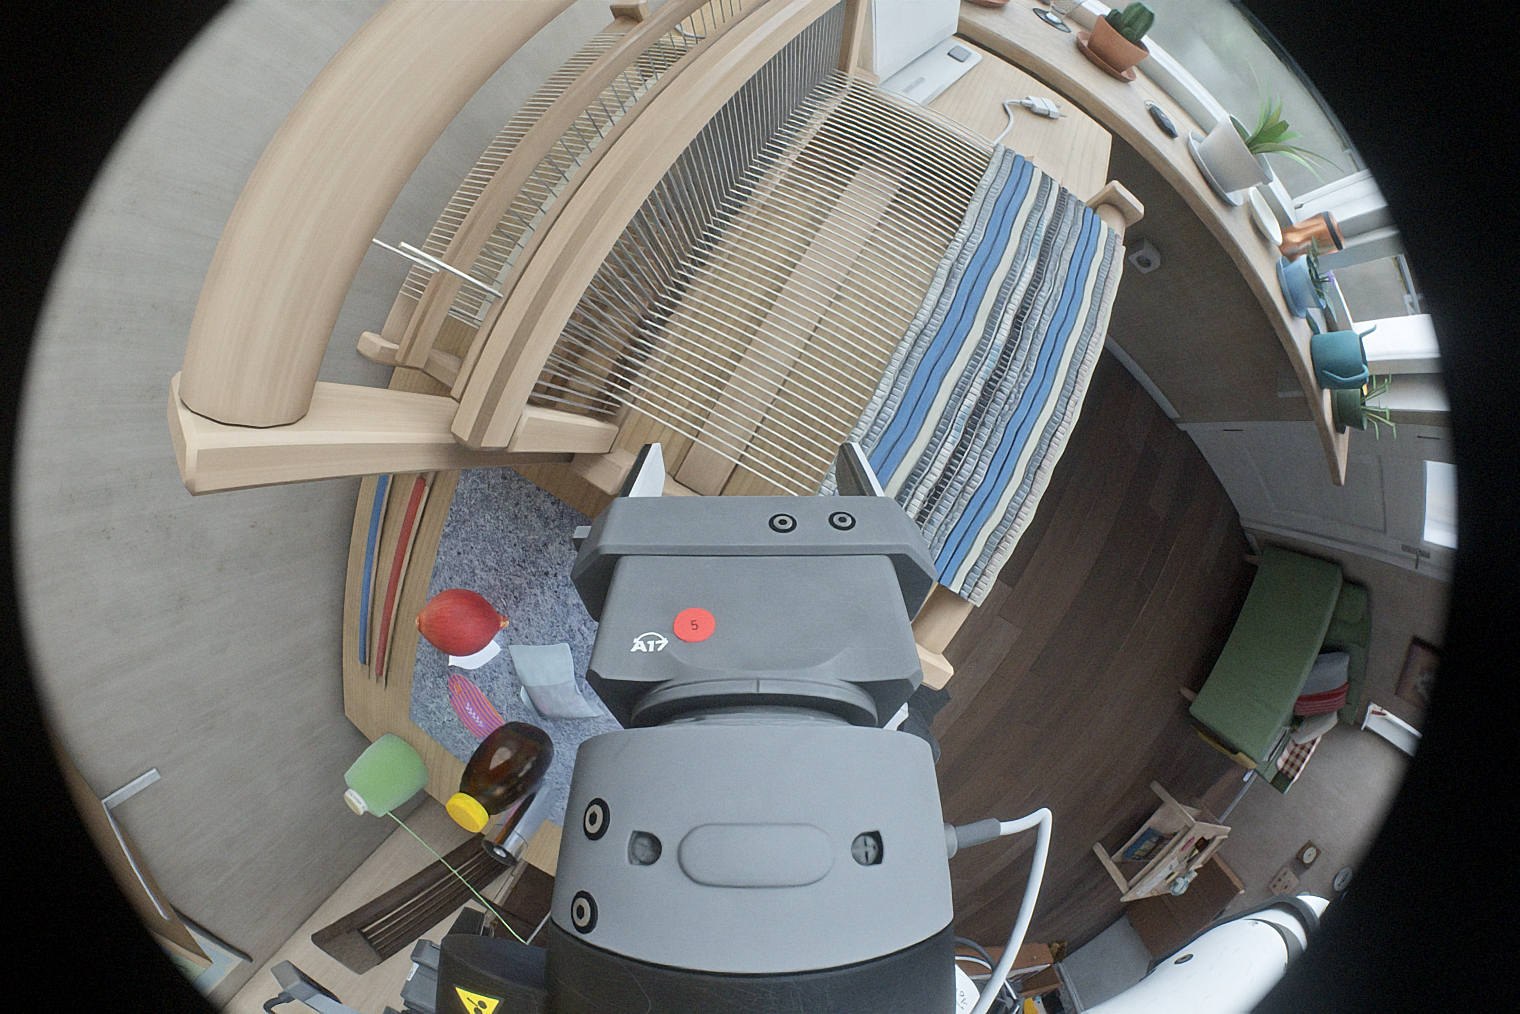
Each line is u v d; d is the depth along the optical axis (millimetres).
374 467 110
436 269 133
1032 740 1093
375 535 375
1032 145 251
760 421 308
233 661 216
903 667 86
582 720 383
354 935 199
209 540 174
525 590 369
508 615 375
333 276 63
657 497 131
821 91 189
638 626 97
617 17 178
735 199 198
